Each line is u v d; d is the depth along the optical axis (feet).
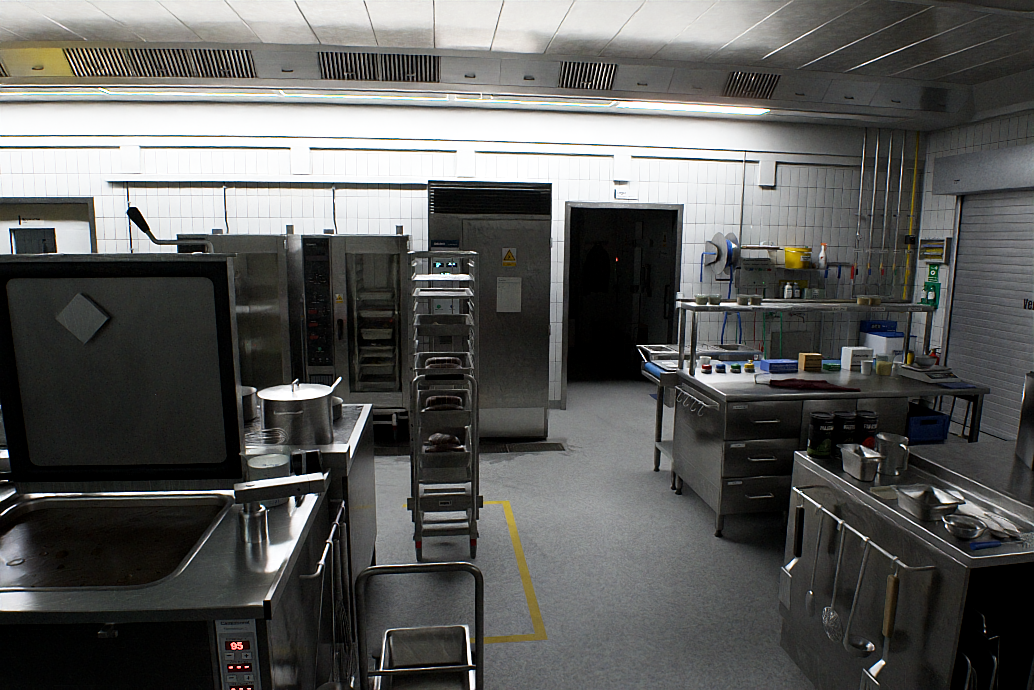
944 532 6.272
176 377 6.799
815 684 8.300
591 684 8.404
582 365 30.550
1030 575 6.176
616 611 10.134
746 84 18.607
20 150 18.843
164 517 6.705
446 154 20.537
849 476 7.857
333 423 9.949
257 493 5.940
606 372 28.971
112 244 19.639
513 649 9.143
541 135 20.633
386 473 16.103
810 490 8.432
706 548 12.277
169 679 4.974
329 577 7.920
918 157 22.426
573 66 17.797
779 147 21.707
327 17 14.470
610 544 12.435
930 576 6.261
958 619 5.886
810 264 22.730
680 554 12.037
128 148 19.158
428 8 13.937
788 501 12.677
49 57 16.024
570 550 12.178
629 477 16.030
